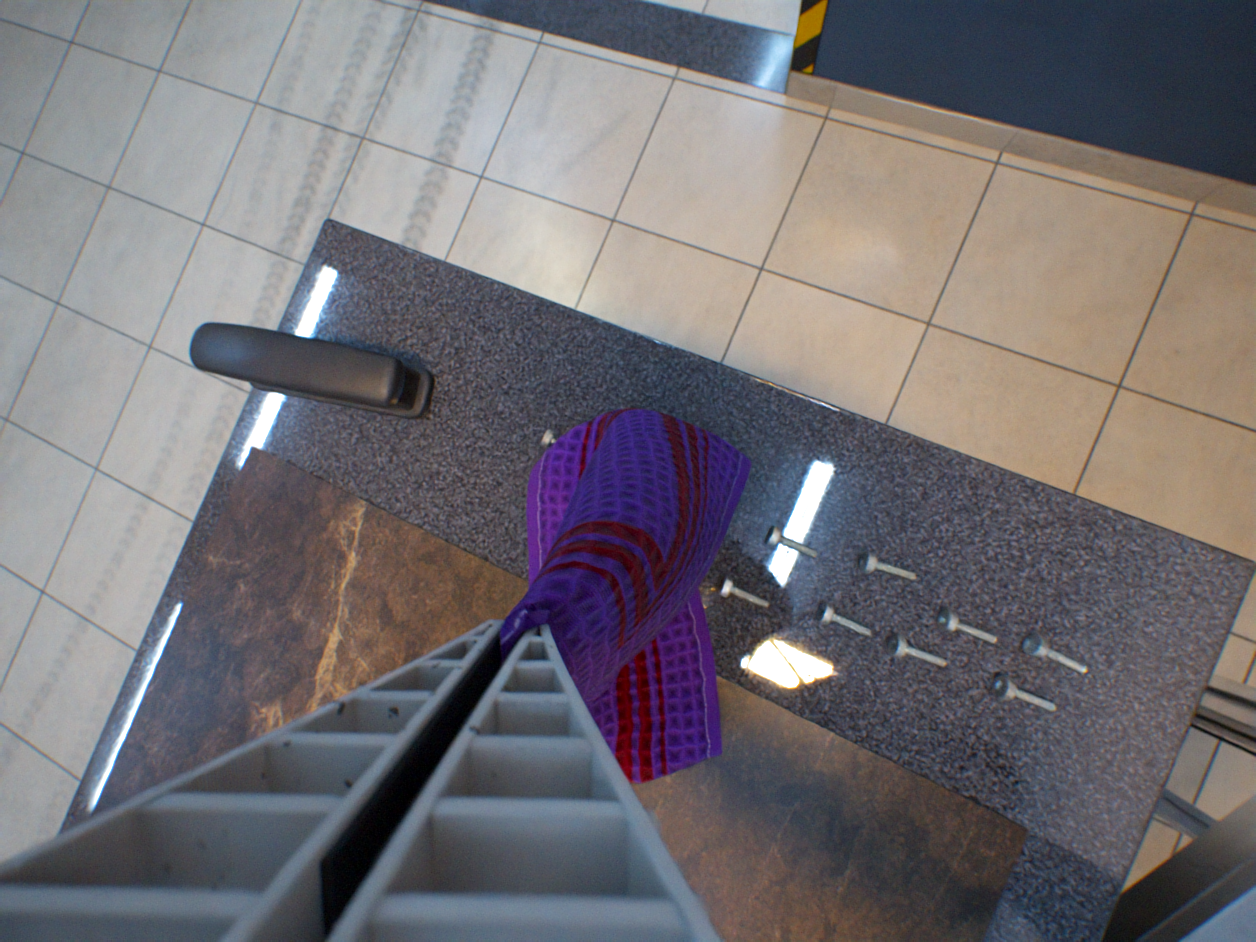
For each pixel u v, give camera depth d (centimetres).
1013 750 28.2
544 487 32.4
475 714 8.2
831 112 125.4
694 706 30.5
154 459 151.6
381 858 5.3
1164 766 26.9
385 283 37.3
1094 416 110.3
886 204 121.4
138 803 6.1
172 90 161.9
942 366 116.4
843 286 121.6
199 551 38.2
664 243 130.0
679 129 131.8
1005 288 115.4
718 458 29.2
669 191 130.9
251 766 7.3
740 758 30.4
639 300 129.9
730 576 31.5
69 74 170.1
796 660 30.4
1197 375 107.6
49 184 167.6
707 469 27.7
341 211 147.4
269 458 37.7
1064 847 27.4
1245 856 37.0
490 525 34.4
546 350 34.8
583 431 32.5
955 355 116.1
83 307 160.9
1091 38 89.9
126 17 167.8
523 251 136.5
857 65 112.6
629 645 20.7
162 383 153.3
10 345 164.8
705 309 126.8
